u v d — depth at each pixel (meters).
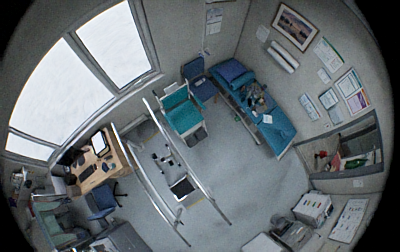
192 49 1.682
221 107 2.592
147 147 2.344
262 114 1.920
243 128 2.453
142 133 2.342
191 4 0.987
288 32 1.109
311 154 2.226
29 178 0.775
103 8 0.575
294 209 1.721
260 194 2.036
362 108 0.505
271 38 1.441
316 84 1.181
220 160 2.269
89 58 0.890
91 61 0.935
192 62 1.834
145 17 0.911
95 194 1.599
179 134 1.939
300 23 0.847
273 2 0.936
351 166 1.141
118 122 2.004
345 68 0.599
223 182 2.143
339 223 0.562
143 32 1.062
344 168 1.401
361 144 1.285
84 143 1.709
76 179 1.393
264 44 1.638
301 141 1.978
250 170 2.196
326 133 1.303
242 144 2.355
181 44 1.483
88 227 1.665
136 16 0.863
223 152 2.314
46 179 1.193
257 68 2.138
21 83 0.292
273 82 1.985
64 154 1.129
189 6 1.002
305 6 0.598
